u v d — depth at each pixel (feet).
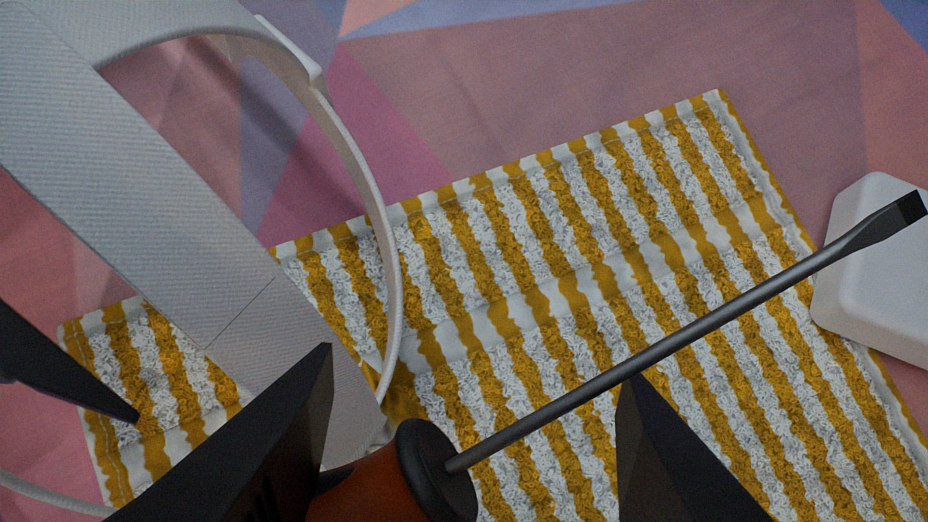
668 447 0.306
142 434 0.946
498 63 1.174
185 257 0.507
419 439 0.343
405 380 0.994
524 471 0.970
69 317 0.998
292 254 1.036
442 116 1.137
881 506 0.992
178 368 0.975
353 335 1.008
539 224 1.080
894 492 0.999
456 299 1.035
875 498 0.995
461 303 1.034
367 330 1.011
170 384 0.968
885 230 0.316
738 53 1.217
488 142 1.130
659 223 1.095
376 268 1.040
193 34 0.555
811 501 0.987
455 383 0.999
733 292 1.071
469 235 1.066
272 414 0.309
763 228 1.107
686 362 1.033
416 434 0.346
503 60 1.177
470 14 1.199
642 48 1.205
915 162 1.180
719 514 0.270
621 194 1.105
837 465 1.005
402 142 1.118
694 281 1.071
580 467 0.977
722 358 1.039
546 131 1.144
